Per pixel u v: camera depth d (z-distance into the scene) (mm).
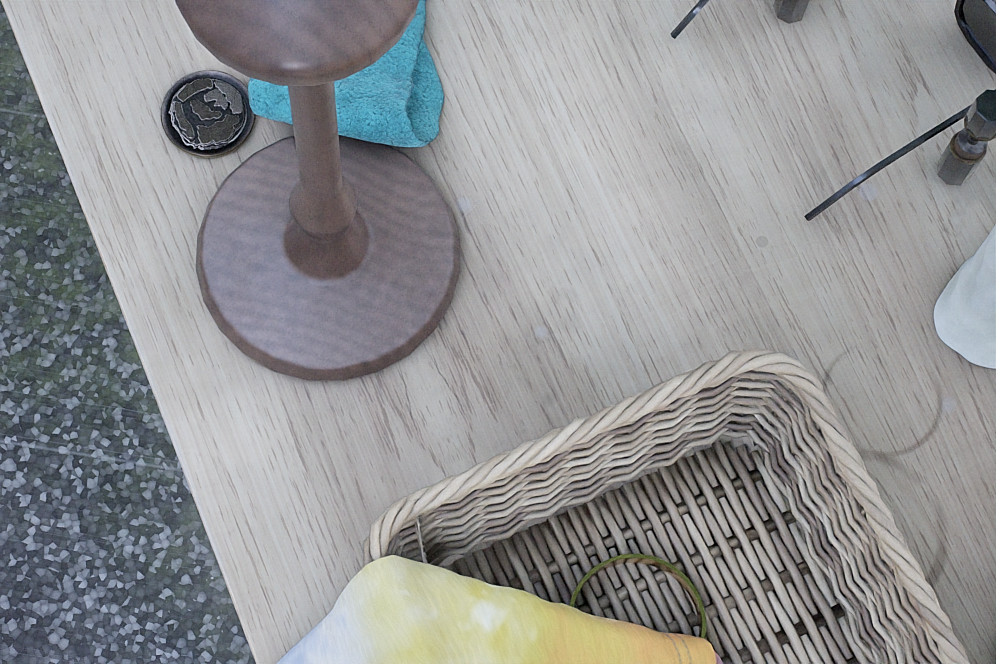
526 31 1126
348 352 1042
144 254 1074
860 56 1129
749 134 1111
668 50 1126
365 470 1040
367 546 938
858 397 1064
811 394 970
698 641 986
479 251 1082
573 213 1091
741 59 1126
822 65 1126
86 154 1091
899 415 1061
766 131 1112
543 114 1110
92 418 1799
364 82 1083
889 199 1101
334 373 1044
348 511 1032
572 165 1101
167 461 1789
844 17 1137
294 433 1045
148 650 1734
